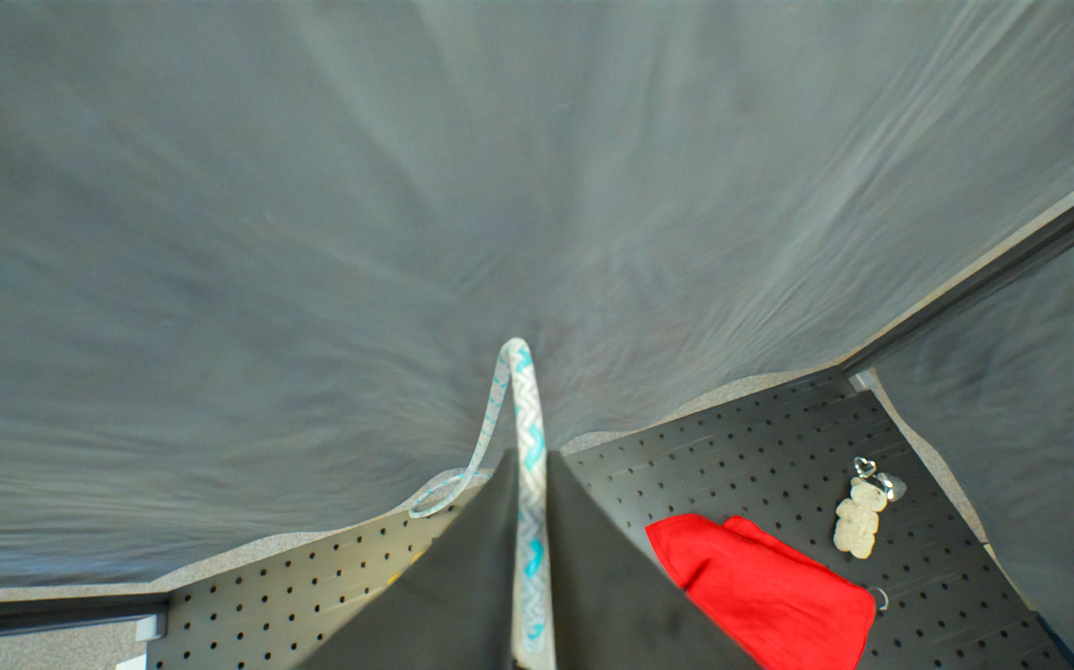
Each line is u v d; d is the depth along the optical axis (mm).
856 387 566
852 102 170
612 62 129
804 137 180
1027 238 359
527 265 190
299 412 267
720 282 271
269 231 152
